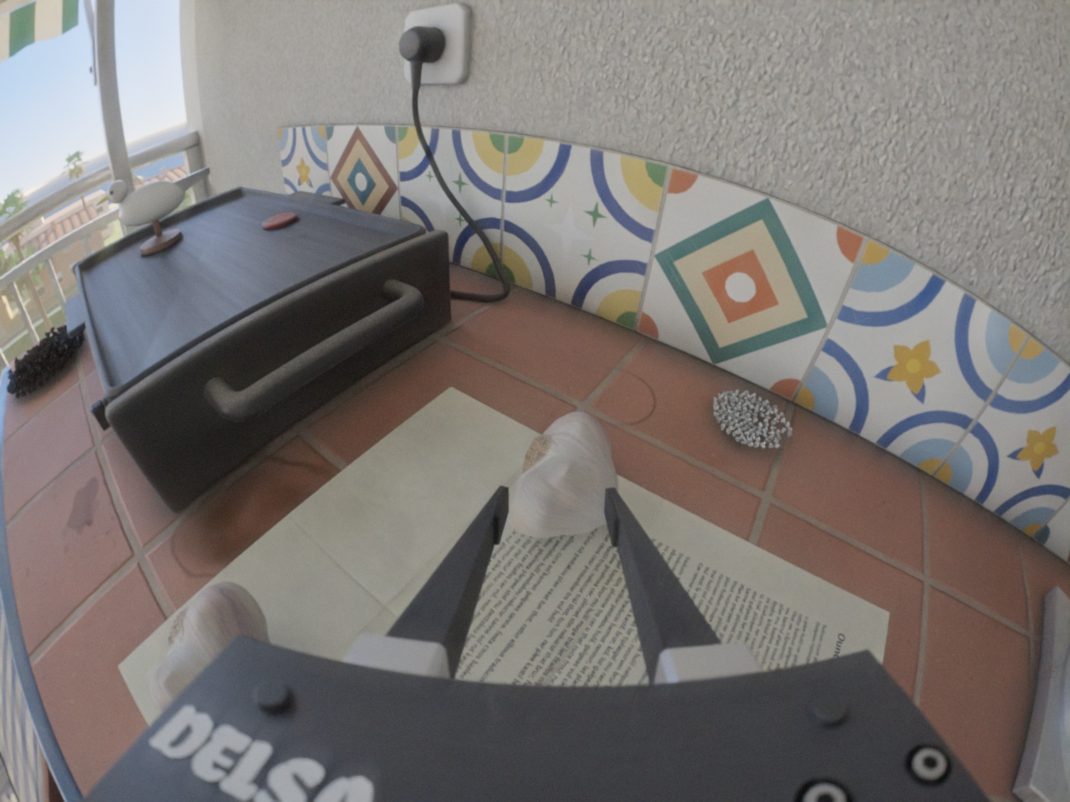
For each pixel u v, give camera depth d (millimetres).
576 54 274
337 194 516
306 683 53
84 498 197
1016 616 169
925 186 189
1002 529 231
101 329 223
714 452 285
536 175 352
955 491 264
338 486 240
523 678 172
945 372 234
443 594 99
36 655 108
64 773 69
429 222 453
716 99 244
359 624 182
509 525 232
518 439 280
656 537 232
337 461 255
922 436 268
